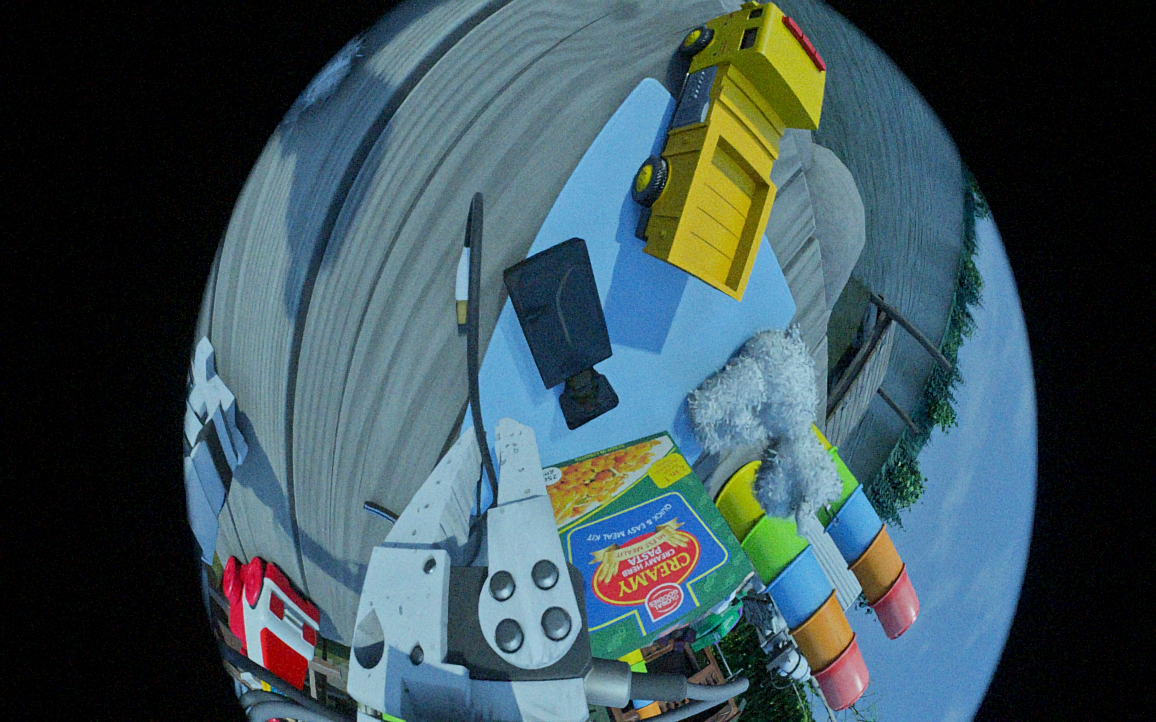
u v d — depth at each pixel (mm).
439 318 126
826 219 470
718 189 98
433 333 129
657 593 152
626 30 54
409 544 64
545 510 66
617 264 145
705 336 200
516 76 62
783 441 195
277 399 78
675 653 2124
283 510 112
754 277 182
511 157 92
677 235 97
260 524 93
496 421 174
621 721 1434
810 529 543
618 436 228
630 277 152
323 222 55
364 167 54
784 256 185
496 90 64
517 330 146
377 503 170
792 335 184
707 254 118
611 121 91
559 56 60
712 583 155
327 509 145
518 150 91
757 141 80
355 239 74
